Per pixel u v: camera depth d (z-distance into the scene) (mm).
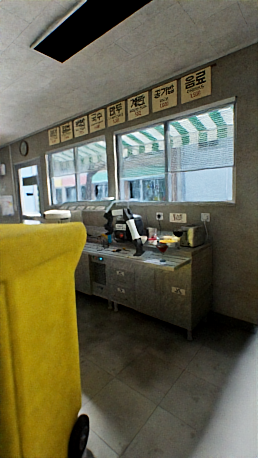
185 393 1654
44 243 958
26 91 2776
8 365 767
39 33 1814
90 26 1729
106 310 2904
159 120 2691
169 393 1660
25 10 1587
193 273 2126
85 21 1678
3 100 2995
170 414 1502
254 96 2059
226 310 2462
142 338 2307
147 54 2150
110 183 3333
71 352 1236
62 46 1943
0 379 744
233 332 2340
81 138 3619
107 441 1355
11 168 5271
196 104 2399
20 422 820
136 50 2083
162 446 1315
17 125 4020
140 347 2172
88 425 1346
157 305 2374
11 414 779
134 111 2888
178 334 2346
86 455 1287
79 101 3135
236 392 1644
